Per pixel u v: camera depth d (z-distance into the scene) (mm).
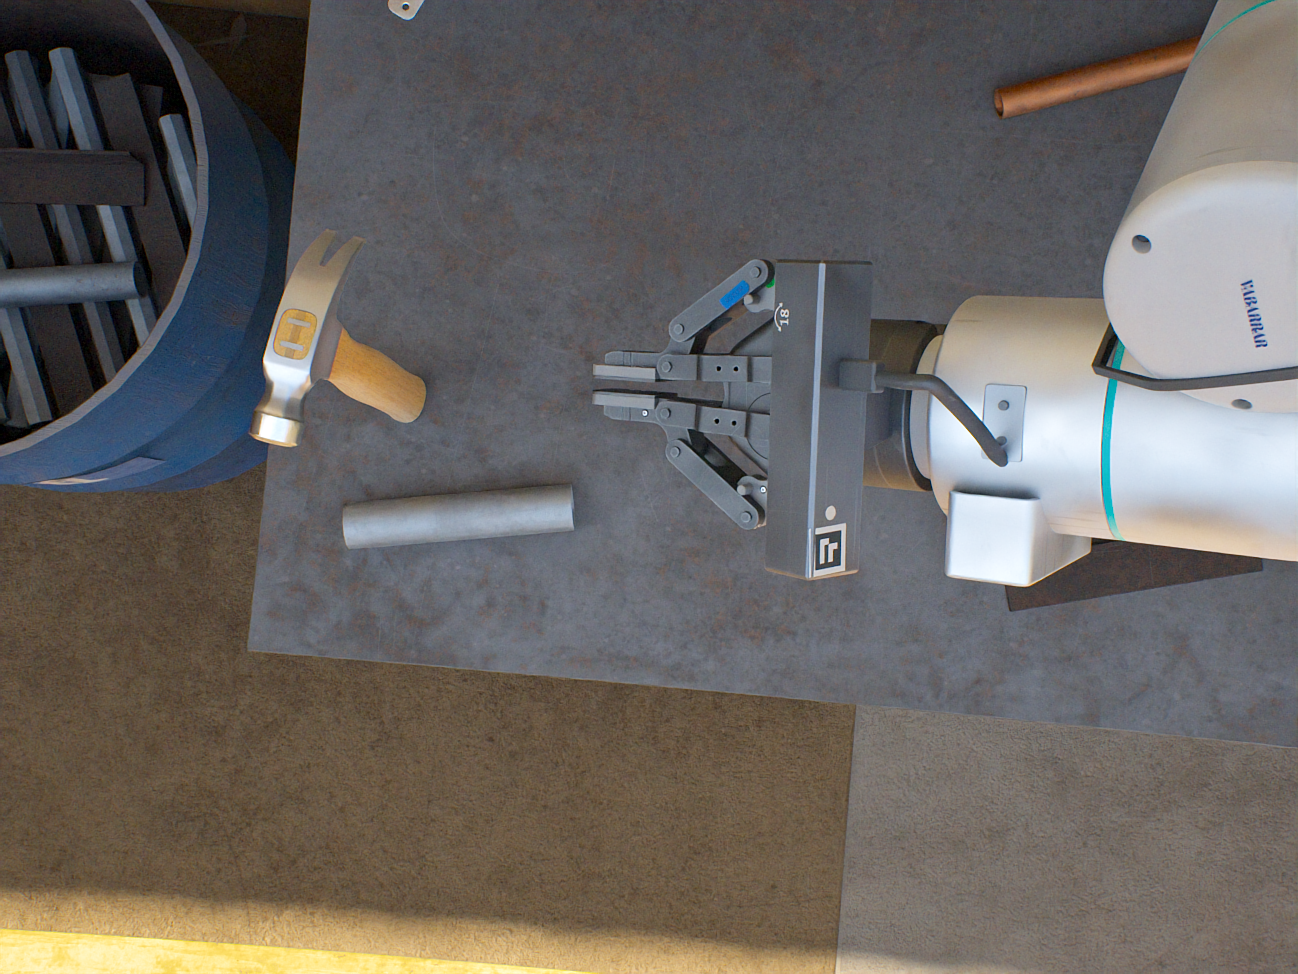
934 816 1690
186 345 1225
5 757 1691
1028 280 1092
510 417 1087
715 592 1082
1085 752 1694
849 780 1694
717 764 1692
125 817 1688
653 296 1091
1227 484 552
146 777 1690
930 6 1101
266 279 1355
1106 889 1687
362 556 1082
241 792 1690
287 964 1680
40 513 1703
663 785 1691
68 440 1208
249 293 1305
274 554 1082
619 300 1091
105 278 1337
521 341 1089
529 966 1682
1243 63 522
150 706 1694
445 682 1695
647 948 1683
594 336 1090
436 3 1100
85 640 1697
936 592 1082
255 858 1686
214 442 1486
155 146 1388
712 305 689
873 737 1694
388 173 1094
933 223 1094
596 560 1083
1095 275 1092
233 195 1243
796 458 578
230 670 1695
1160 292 507
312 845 1687
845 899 1686
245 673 1695
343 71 1098
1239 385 519
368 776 1691
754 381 674
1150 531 585
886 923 1685
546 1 1100
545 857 1687
